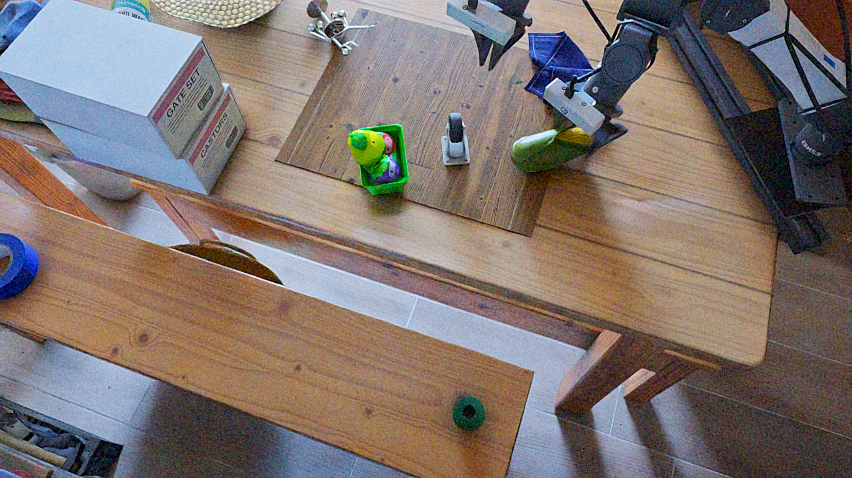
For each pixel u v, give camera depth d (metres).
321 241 1.339
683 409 1.576
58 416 1.591
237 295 1.285
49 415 1.593
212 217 1.453
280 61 1.121
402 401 1.182
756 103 1.062
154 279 1.305
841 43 1.417
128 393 1.615
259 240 1.483
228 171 1.015
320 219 0.972
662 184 0.992
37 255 1.334
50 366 1.651
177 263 1.321
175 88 0.840
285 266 1.773
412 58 1.117
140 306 1.278
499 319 1.390
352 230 0.962
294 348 1.232
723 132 1.029
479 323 1.687
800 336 1.657
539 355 1.645
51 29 0.872
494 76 1.095
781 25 0.755
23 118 1.054
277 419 1.170
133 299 1.285
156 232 1.830
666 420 1.564
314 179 1.006
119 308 1.276
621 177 0.999
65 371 1.644
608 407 1.581
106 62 0.843
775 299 1.706
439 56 1.118
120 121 0.844
